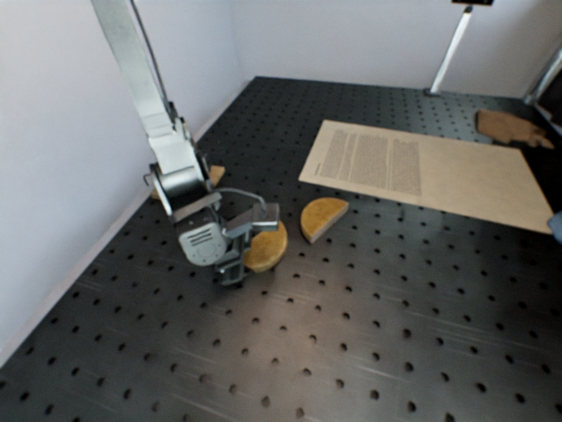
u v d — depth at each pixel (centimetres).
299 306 43.4
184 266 49.5
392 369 36.6
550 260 47.8
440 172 66.4
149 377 36.8
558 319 40.4
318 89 105.1
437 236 52.5
